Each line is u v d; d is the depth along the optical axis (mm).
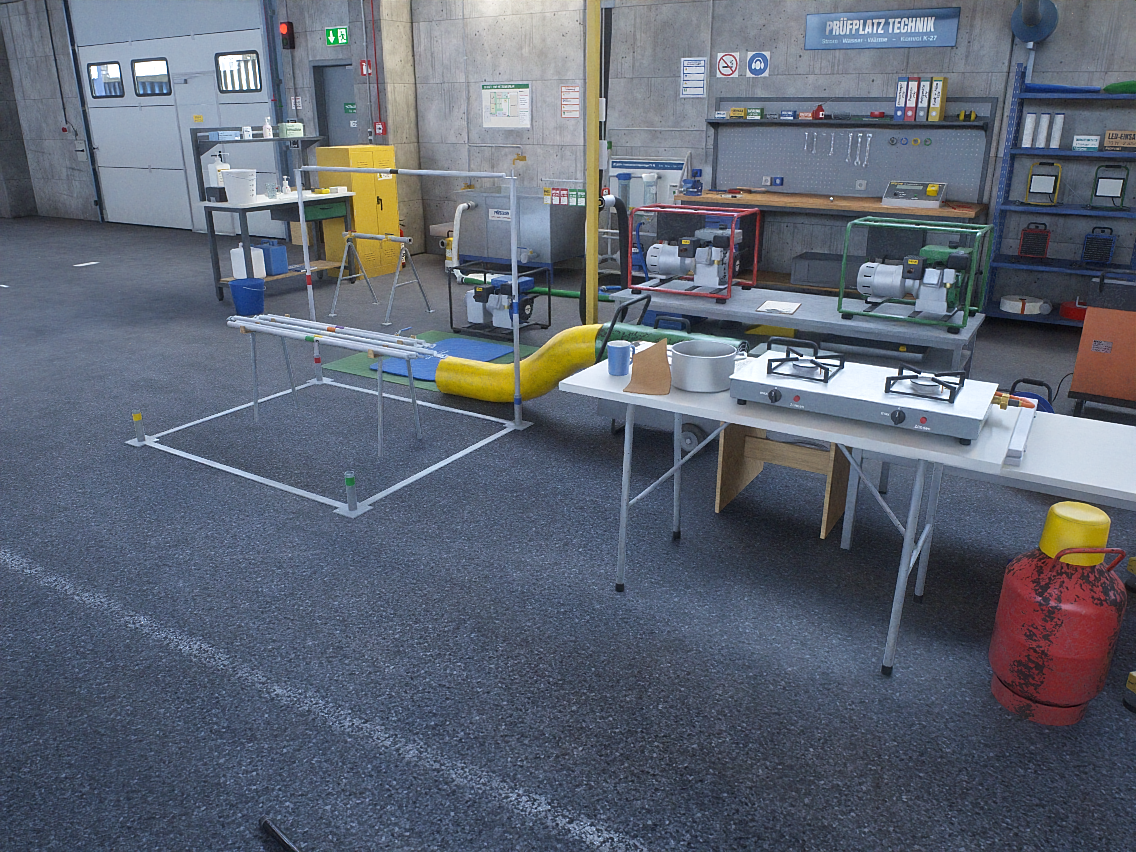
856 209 6511
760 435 3790
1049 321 6255
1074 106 6181
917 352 5063
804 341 3197
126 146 12238
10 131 13623
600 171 5684
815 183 7311
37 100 13251
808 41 7015
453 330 6368
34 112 13395
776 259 7738
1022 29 5927
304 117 10300
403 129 9263
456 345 5923
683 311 5366
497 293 6263
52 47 12577
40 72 12984
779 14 7082
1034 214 6534
